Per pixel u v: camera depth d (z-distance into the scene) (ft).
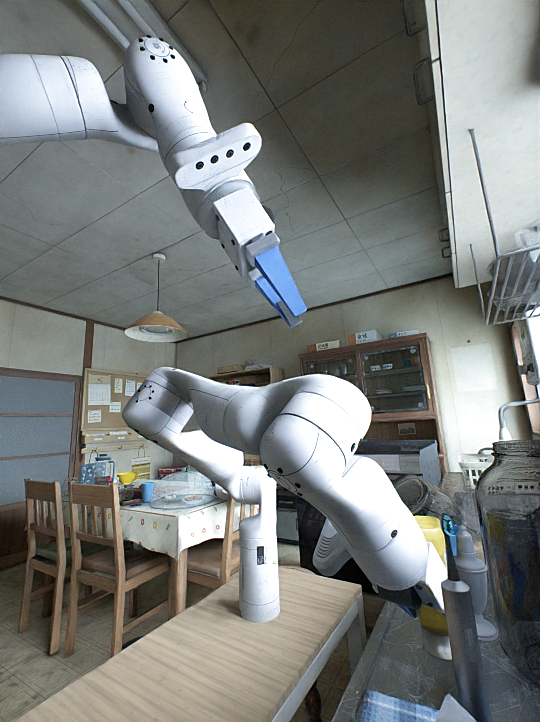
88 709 1.686
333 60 3.924
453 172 3.134
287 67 3.975
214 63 3.893
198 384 1.338
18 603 7.076
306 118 4.648
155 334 7.958
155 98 1.102
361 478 0.944
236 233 1.017
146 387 1.573
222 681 1.829
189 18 3.457
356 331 11.140
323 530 1.215
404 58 3.941
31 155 5.030
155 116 1.115
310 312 12.188
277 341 12.755
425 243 8.103
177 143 1.104
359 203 6.504
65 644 5.320
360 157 5.380
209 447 1.910
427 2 1.852
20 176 5.421
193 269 8.827
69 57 1.051
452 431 9.214
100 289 9.755
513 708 1.024
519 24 1.973
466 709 0.866
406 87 4.285
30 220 6.523
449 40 2.038
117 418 12.544
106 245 7.511
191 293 10.359
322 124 4.753
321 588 2.813
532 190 3.441
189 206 1.137
